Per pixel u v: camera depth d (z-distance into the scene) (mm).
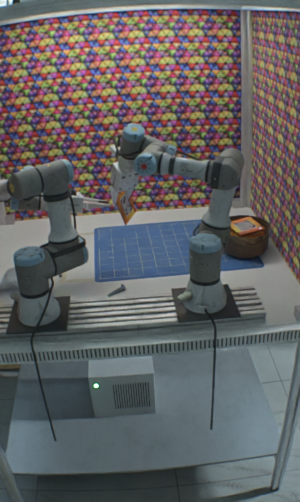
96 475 2035
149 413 2070
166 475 2032
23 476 2010
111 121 2060
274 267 1771
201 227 1507
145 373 1965
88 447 1902
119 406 2035
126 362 2028
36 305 1402
